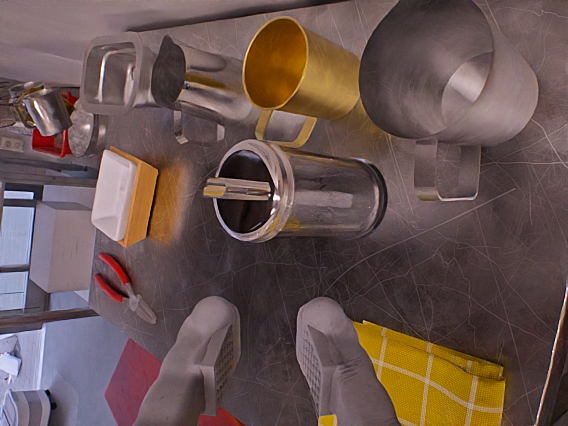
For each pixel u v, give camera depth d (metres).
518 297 0.345
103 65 0.730
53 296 3.255
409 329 0.404
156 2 0.600
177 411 0.163
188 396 0.169
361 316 0.438
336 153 0.464
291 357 0.497
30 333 3.546
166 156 0.673
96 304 0.812
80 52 1.091
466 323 0.371
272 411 0.514
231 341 0.207
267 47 0.439
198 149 0.621
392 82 0.344
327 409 0.189
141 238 0.695
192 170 0.629
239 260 0.558
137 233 0.684
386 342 0.410
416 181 0.299
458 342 0.374
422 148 0.298
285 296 0.506
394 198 0.418
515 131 0.340
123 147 0.761
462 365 0.355
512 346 0.346
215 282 0.588
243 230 0.348
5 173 1.902
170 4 0.600
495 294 0.356
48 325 3.304
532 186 0.340
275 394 0.512
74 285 2.301
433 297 0.390
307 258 0.486
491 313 0.358
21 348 3.675
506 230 0.352
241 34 0.568
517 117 0.322
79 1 0.650
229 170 0.361
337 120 0.464
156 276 0.682
